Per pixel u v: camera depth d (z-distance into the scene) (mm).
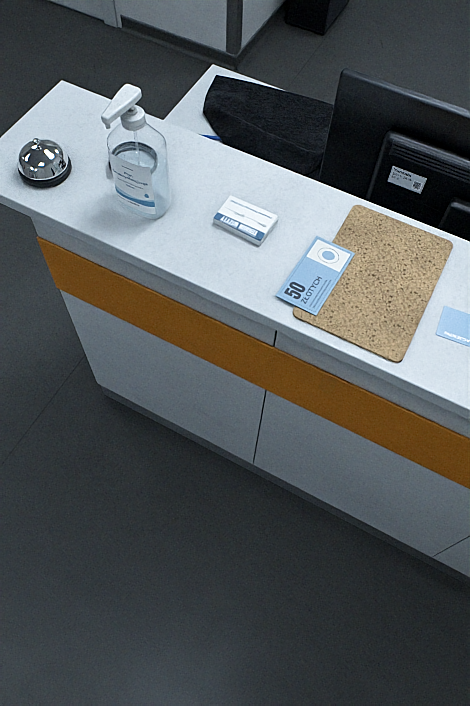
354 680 1538
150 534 1707
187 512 1740
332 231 917
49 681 1520
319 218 930
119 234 904
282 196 951
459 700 1522
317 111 1509
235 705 1504
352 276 871
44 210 924
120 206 932
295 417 1308
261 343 1105
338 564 1679
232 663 1550
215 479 1791
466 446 1037
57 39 2828
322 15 2807
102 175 964
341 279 867
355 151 1026
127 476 1789
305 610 1618
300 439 1393
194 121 1486
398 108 922
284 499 1766
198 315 1138
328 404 1168
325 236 912
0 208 2299
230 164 983
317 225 923
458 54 2846
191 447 1839
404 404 1039
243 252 893
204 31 2669
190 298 1113
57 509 1736
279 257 890
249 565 1672
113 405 1902
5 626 1580
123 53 2787
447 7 3036
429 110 900
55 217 918
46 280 2137
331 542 1708
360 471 1370
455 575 1648
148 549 1686
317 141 1437
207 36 2682
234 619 1602
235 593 1635
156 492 1767
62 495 1756
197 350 1266
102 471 1795
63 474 1787
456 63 2812
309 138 1454
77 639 1569
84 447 1831
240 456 1710
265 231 896
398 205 1042
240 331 1116
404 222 925
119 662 1545
